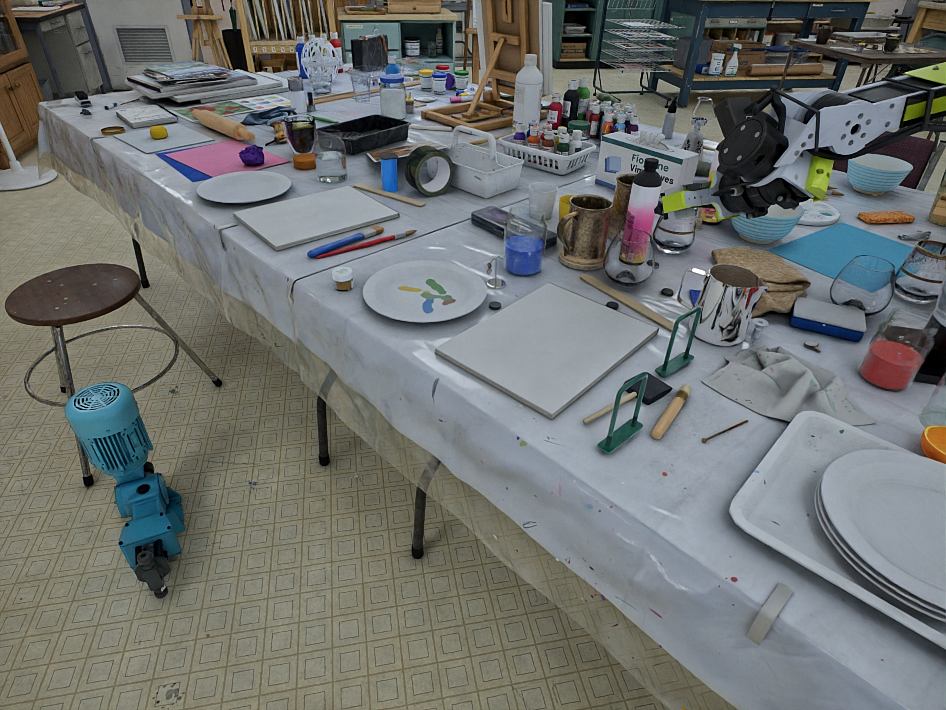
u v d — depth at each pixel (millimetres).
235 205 1414
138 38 5308
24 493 1606
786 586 610
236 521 1546
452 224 1354
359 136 1831
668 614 677
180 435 1802
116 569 1423
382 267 1170
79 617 1323
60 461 1705
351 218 1339
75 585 1387
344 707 1182
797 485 718
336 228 1292
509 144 1680
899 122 650
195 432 1815
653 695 1214
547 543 789
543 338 957
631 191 1126
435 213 1401
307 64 2448
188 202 1422
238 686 1210
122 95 2297
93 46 5255
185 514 1561
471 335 959
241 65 5628
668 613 676
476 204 1454
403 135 1873
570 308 1036
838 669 550
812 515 681
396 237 1272
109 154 1727
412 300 1060
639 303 1067
